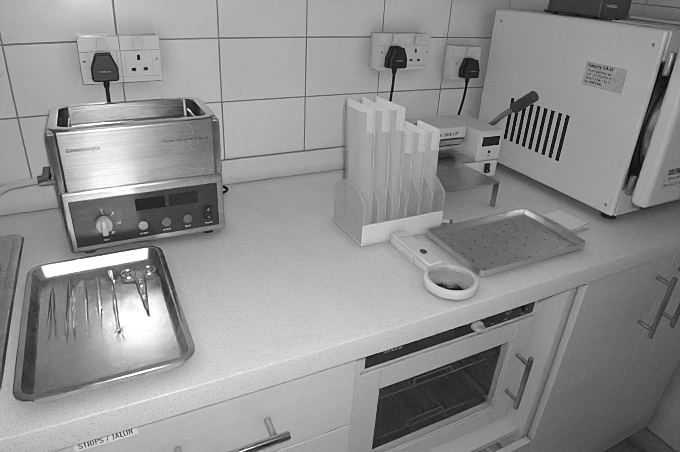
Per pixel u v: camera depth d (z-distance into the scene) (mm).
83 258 786
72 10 864
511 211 1049
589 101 1040
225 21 994
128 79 918
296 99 1139
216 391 602
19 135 911
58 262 771
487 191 1185
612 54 973
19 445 508
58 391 534
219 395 607
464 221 994
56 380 575
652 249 969
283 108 1134
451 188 1028
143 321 685
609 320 1060
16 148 918
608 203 1040
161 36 952
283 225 973
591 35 1007
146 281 774
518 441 1147
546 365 1054
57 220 946
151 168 815
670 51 895
